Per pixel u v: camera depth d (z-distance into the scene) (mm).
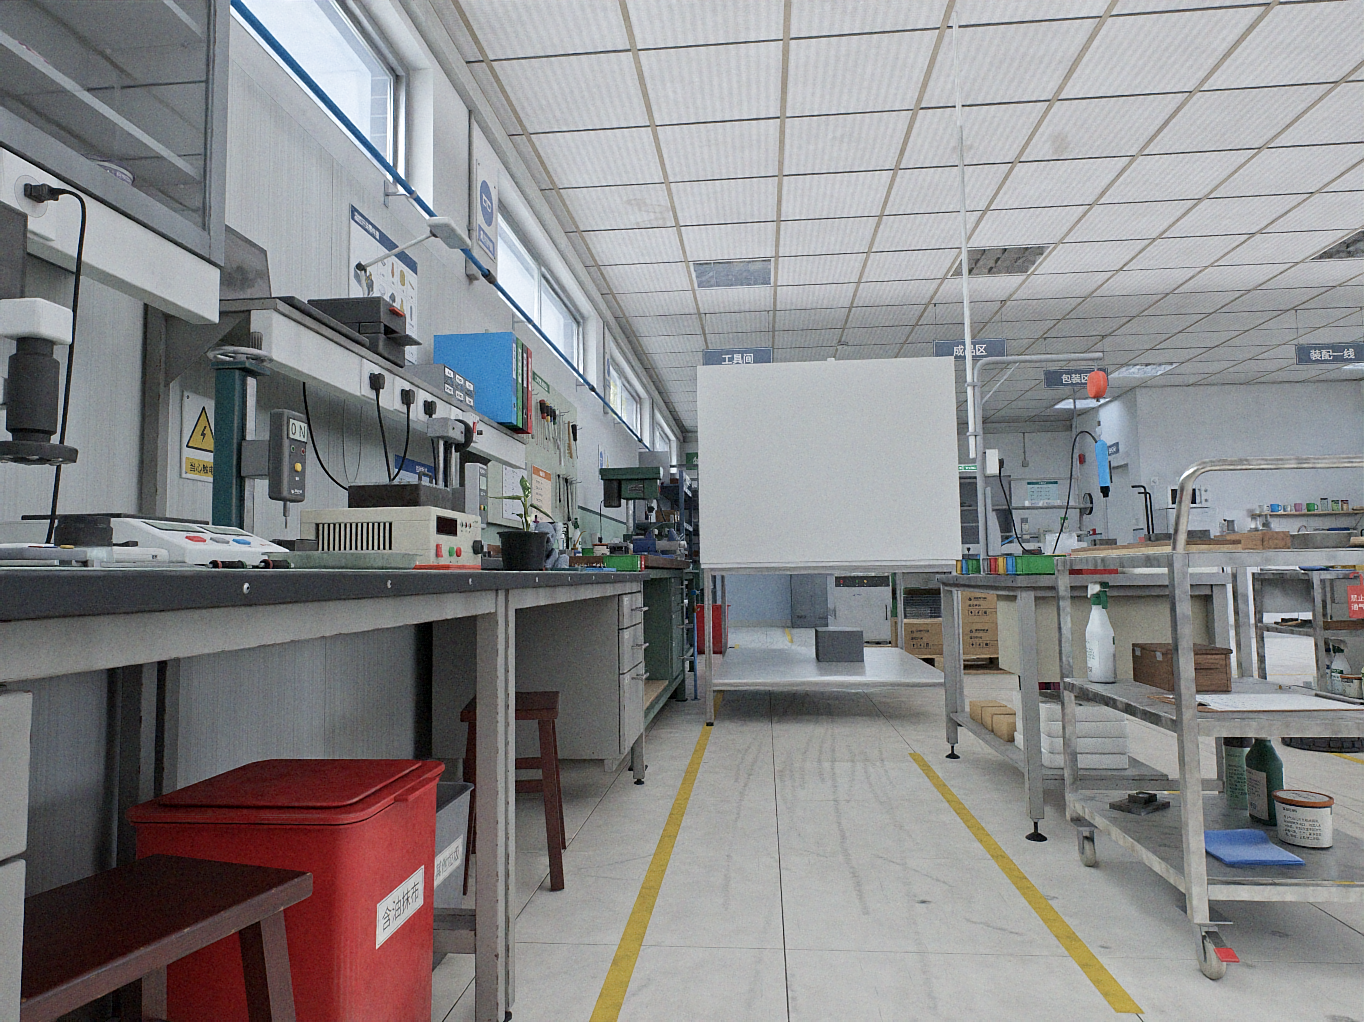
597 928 1932
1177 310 7194
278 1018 954
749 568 4508
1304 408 10104
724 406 4566
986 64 3654
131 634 641
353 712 2520
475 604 1407
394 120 3211
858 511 4460
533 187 4512
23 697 542
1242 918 1934
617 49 3512
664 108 3957
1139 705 1869
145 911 884
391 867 1271
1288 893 1638
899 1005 1570
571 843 2549
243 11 1892
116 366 1620
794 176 4663
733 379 4572
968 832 2598
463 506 2144
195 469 1831
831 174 4642
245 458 1443
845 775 3348
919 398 4472
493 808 1490
